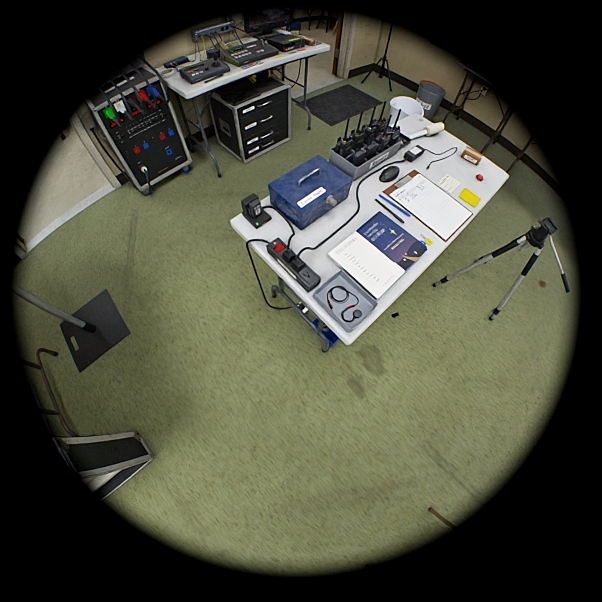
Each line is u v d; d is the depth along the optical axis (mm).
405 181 991
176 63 1443
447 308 1572
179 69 1323
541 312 1573
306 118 2379
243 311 1533
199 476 1163
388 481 1171
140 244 1721
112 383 1331
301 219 829
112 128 1350
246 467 1191
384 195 965
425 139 1138
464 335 1498
